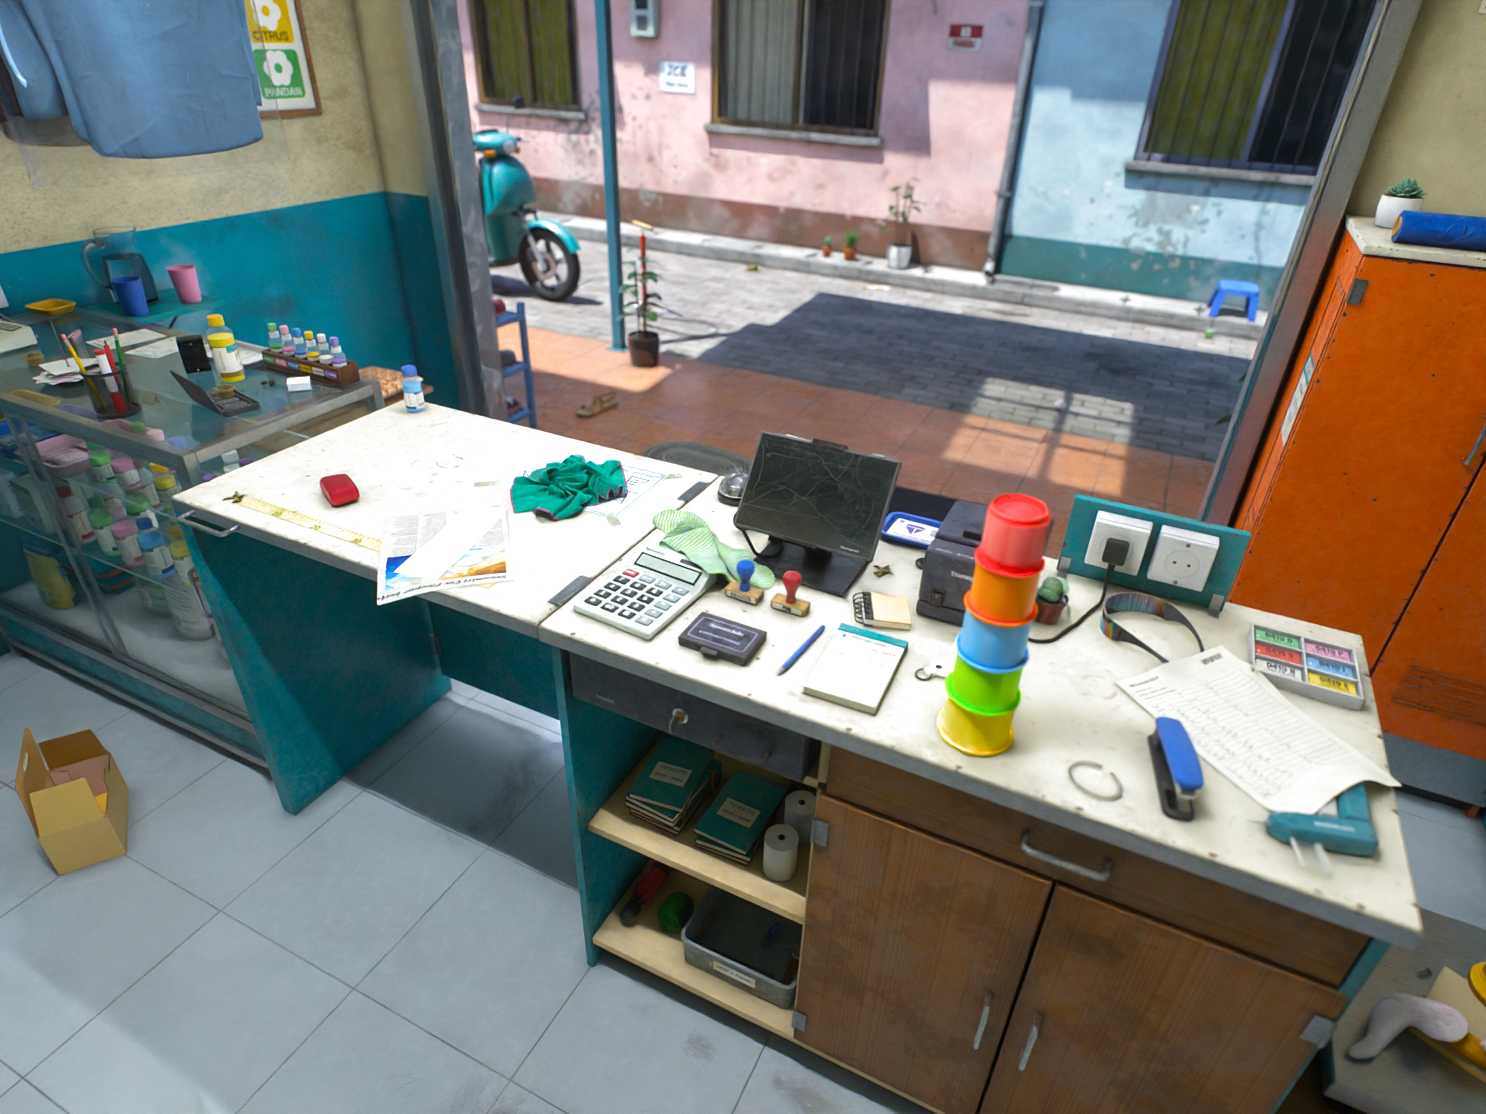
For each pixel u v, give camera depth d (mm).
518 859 2043
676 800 1581
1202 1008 1129
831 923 1388
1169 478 3979
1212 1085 1186
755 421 4380
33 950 1803
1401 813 2268
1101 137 6114
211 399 1796
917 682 1244
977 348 5548
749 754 1287
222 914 1891
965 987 1317
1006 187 6448
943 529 1370
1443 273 1753
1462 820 2255
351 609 2119
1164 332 6013
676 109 7364
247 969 1784
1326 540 2084
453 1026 1699
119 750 2294
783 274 7047
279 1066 1623
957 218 6785
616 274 5020
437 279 3501
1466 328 1778
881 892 1300
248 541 1814
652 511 1653
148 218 2659
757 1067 1653
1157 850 1019
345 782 2228
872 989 1422
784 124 7049
